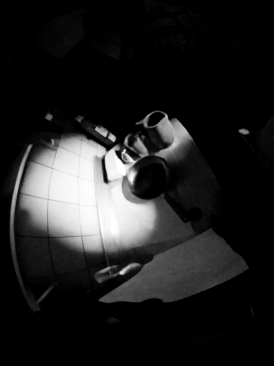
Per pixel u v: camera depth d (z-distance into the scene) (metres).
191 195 0.406
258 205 0.647
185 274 0.118
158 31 0.379
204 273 0.093
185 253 0.239
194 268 0.124
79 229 0.418
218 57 0.627
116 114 1.713
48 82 0.477
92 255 0.402
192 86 1.212
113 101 1.609
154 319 0.115
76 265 0.314
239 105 0.906
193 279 0.095
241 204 0.790
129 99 1.634
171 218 0.426
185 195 0.420
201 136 1.242
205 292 0.143
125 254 0.488
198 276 0.095
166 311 0.137
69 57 0.649
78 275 0.293
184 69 0.968
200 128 1.269
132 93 1.528
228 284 0.114
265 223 0.395
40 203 0.314
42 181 0.353
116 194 0.626
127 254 0.482
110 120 1.330
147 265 0.279
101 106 1.274
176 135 0.513
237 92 0.907
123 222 0.549
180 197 0.430
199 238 0.276
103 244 0.471
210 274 0.082
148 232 0.462
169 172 0.463
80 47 0.558
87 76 1.056
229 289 0.095
